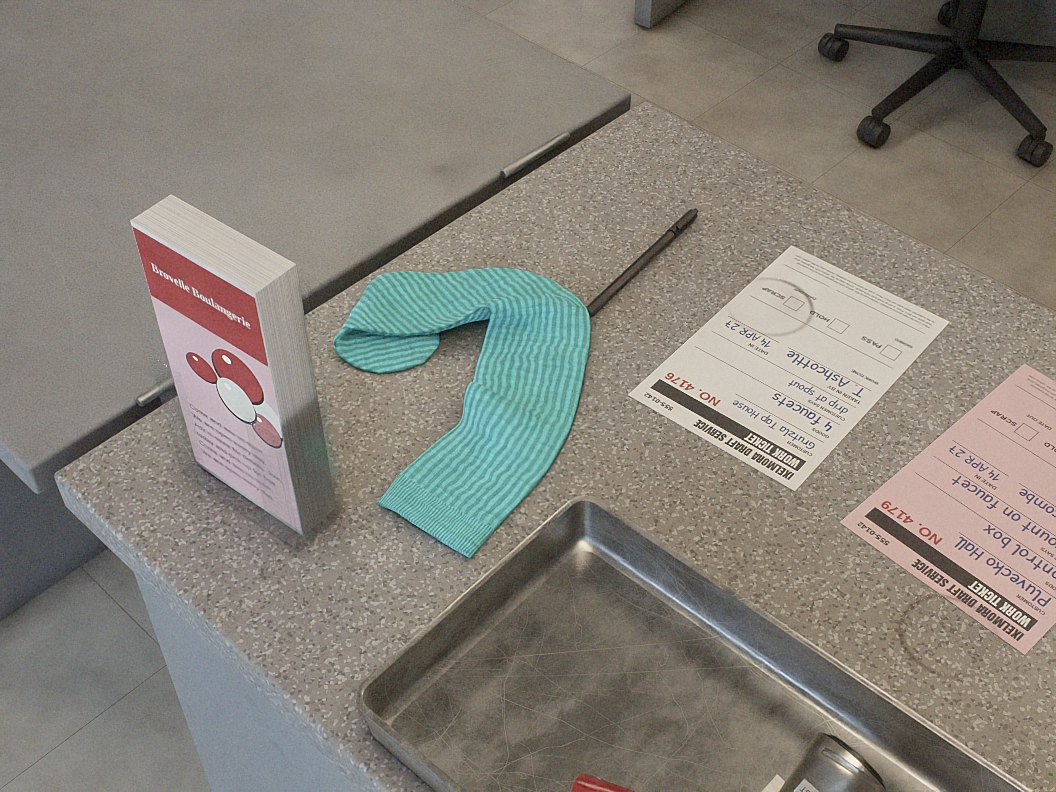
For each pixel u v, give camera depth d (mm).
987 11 3143
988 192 2676
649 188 1146
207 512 906
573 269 1074
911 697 806
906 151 2770
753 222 1114
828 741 704
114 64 1281
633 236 1102
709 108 2879
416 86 1253
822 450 940
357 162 1173
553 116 1219
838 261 1079
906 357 1003
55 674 1925
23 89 1253
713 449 942
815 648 783
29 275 1073
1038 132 2695
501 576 829
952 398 975
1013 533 889
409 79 1261
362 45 1302
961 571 868
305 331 787
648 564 851
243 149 1187
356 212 1125
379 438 951
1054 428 953
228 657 853
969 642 832
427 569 872
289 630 841
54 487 1929
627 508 906
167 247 768
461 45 1301
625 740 783
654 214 1122
